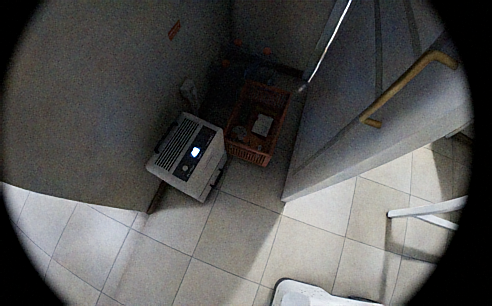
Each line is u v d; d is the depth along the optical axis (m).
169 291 1.046
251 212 1.218
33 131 0.398
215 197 1.248
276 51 1.466
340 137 0.623
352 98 0.612
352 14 0.862
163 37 0.745
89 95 0.523
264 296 1.045
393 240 1.151
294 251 1.136
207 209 1.221
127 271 1.077
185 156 0.825
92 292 1.018
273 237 1.166
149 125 0.872
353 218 1.206
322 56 1.326
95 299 1.004
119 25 0.531
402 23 0.418
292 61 1.493
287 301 0.816
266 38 1.397
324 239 1.161
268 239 1.162
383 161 0.418
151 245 1.136
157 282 1.061
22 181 0.397
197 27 0.966
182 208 1.220
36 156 0.422
